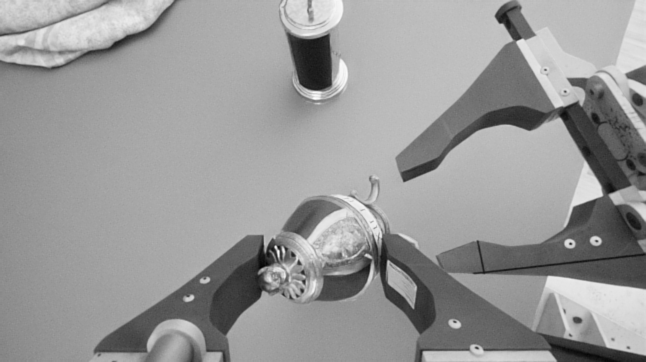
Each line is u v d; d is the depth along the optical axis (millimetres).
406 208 325
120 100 378
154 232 332
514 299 296
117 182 349
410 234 317
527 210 318
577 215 167
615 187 159
